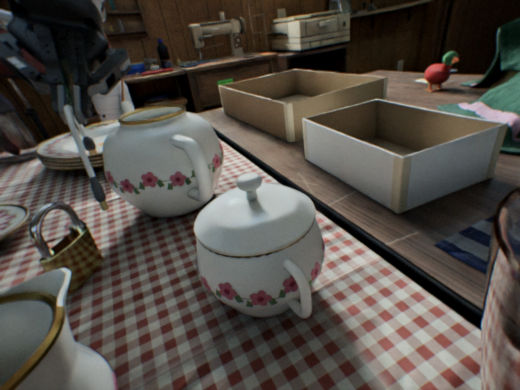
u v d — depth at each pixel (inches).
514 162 15.82
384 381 7.41
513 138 17.65
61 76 14.09
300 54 79.73
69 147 23.85
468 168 13.82
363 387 7.35
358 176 14.88
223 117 31.44
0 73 60.92
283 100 34.50
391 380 7.42
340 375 7.63
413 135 18.13
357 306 9.31
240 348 8.58
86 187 19.81
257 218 8.01
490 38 127.05
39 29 14.45
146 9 78.14
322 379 7.60
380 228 12.44
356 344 8.27
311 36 79.63
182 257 12.38
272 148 21.95
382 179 13.36
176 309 10.08
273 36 89.28
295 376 7.74
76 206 17.60
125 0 75.47
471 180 14.26
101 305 10.69
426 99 27.80
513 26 25.36
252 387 7.64
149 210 14.52
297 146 21.68
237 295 8.00
